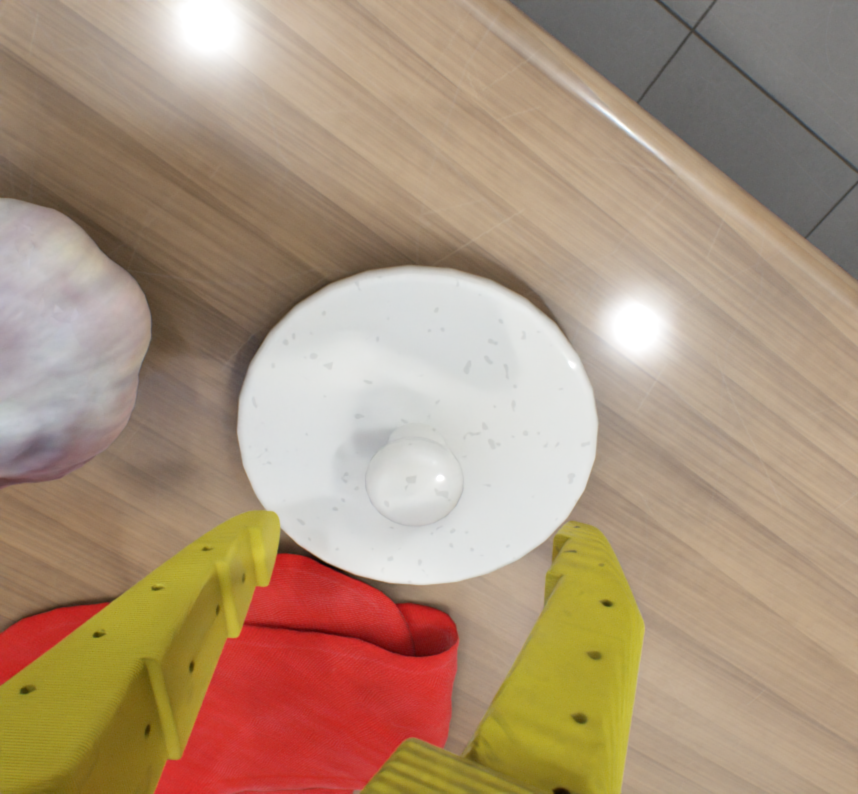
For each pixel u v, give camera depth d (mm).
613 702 79
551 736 74
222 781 207
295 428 149
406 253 142
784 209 979
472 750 72
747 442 159
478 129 131
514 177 135
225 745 202
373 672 179
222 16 124
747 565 174
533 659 85
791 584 177
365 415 147
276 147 134
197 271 145
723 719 199
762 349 149
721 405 155
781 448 160
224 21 124
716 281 143
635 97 921
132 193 138
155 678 87
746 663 189
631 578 177
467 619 184
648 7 875
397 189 136
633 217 138
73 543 177
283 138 133
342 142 133
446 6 122
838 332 147
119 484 168
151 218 140
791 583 177
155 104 131
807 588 177
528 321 137
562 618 91
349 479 154
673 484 165
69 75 129
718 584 177
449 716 187
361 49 126
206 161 135
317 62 127
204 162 135
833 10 872
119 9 124
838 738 201
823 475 163
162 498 170
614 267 142
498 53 126
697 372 152
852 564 174
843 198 971
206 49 126
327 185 136
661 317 147
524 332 138
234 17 124
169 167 136
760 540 171
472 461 151
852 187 964
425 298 135
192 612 96
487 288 135
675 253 141
